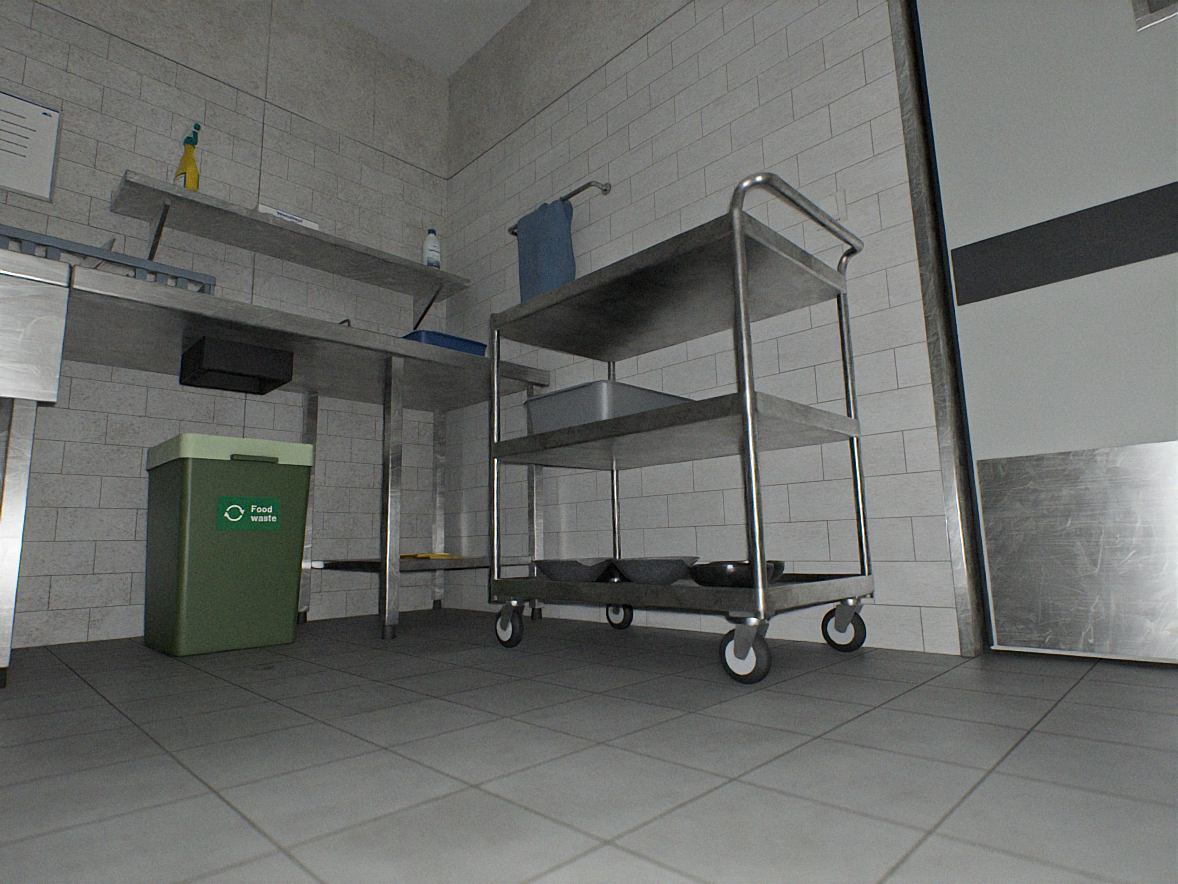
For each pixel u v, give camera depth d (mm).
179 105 2282
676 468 1954
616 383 1528
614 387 1526
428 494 2796
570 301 1564
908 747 787
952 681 1134
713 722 920
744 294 1205
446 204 3064
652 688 1144
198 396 2210
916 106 1563
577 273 2357
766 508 1728
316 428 2407
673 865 515
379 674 1328
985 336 1443
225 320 1619
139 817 629
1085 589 1273
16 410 1321
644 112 2192
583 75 2441
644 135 2182
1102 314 1296
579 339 1857
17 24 1976
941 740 810
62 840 580
